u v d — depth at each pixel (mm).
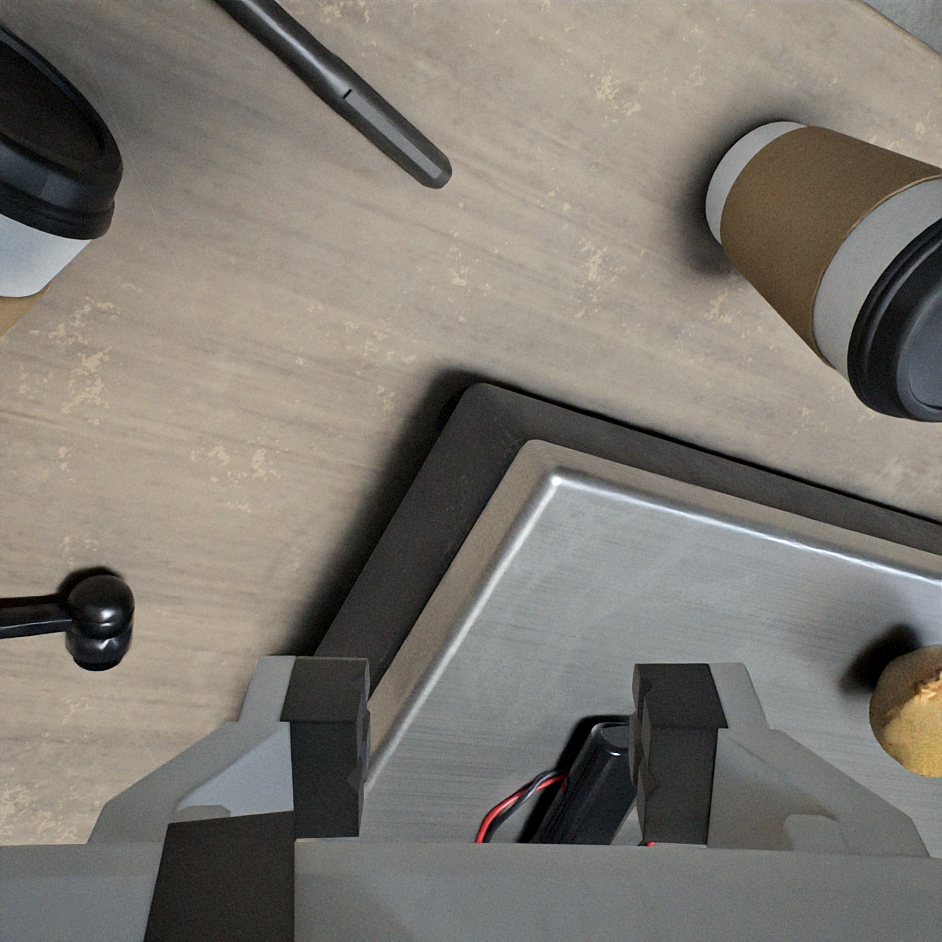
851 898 114
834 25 394
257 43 322
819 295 351
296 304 369
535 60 357
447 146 360
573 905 112
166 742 451
